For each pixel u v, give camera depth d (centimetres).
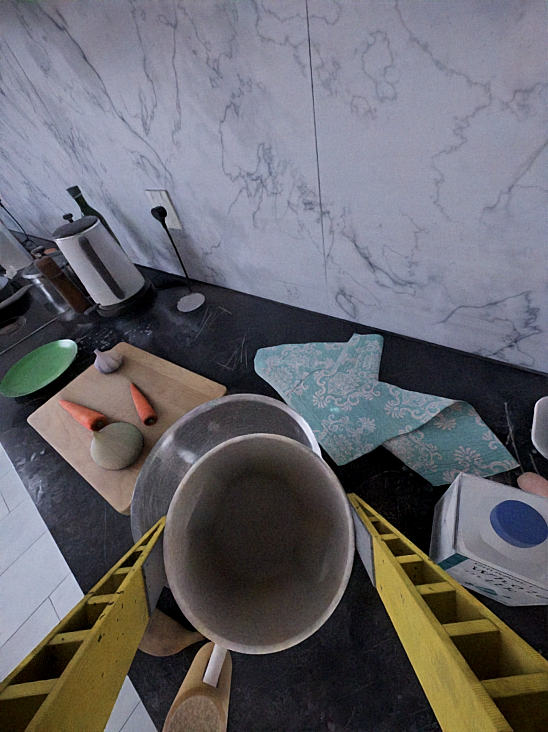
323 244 48.9
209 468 15.3
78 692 7.0
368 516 12.5
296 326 60.8
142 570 10.6
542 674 5.8
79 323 82.9
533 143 27.0
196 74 41.8
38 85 65.7
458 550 22.3
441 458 36.2
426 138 31.3
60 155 81.6
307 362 52.7
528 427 37.2
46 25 52.3
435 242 38.0
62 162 83.7
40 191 109.7
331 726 24.8
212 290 78.7
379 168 36.0
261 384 52.1
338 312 58.0
